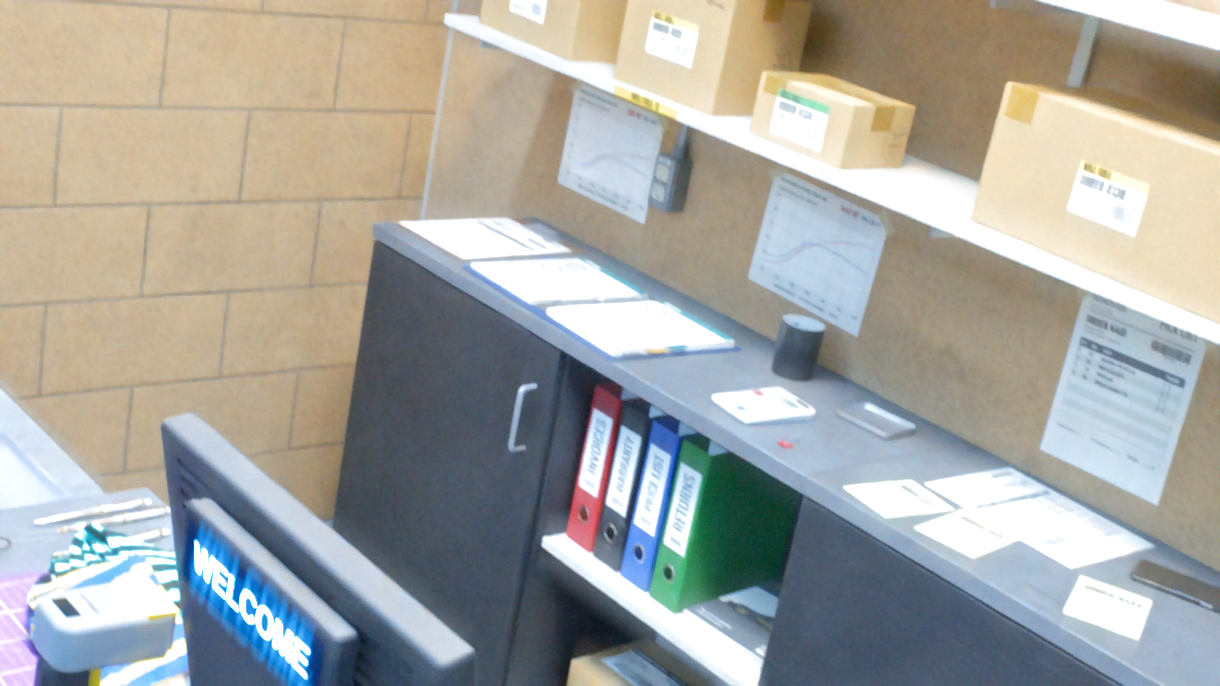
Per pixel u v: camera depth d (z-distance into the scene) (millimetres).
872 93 2601
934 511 2404
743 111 2747
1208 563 2419
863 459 2547
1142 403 2476
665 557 2811
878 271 2834
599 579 2877
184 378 3566
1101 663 2088
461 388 3069
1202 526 2421
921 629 2303
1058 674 2140
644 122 3239
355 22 3511
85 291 3334
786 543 2965
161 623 1306
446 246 3167
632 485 2859
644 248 3271
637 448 2841
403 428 3224
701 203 3141
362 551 3374
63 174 3208
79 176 3232
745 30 2676
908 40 2745
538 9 2986
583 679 3055
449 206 3746
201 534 1061
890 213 2804
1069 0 2146
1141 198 2118
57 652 1265
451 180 3732
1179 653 2119
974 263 2683
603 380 2934
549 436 2910
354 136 3619
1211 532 2411
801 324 2871
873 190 2415
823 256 2923
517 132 3540
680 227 3189
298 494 3896
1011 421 2656
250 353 3655
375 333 3270
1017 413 2646
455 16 3153
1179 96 2391
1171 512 2457
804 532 2453
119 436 3514
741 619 2758
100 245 3317
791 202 2968
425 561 3207
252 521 1049
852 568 2389
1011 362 2646
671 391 2666
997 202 2296
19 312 3257
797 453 2517
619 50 2828
